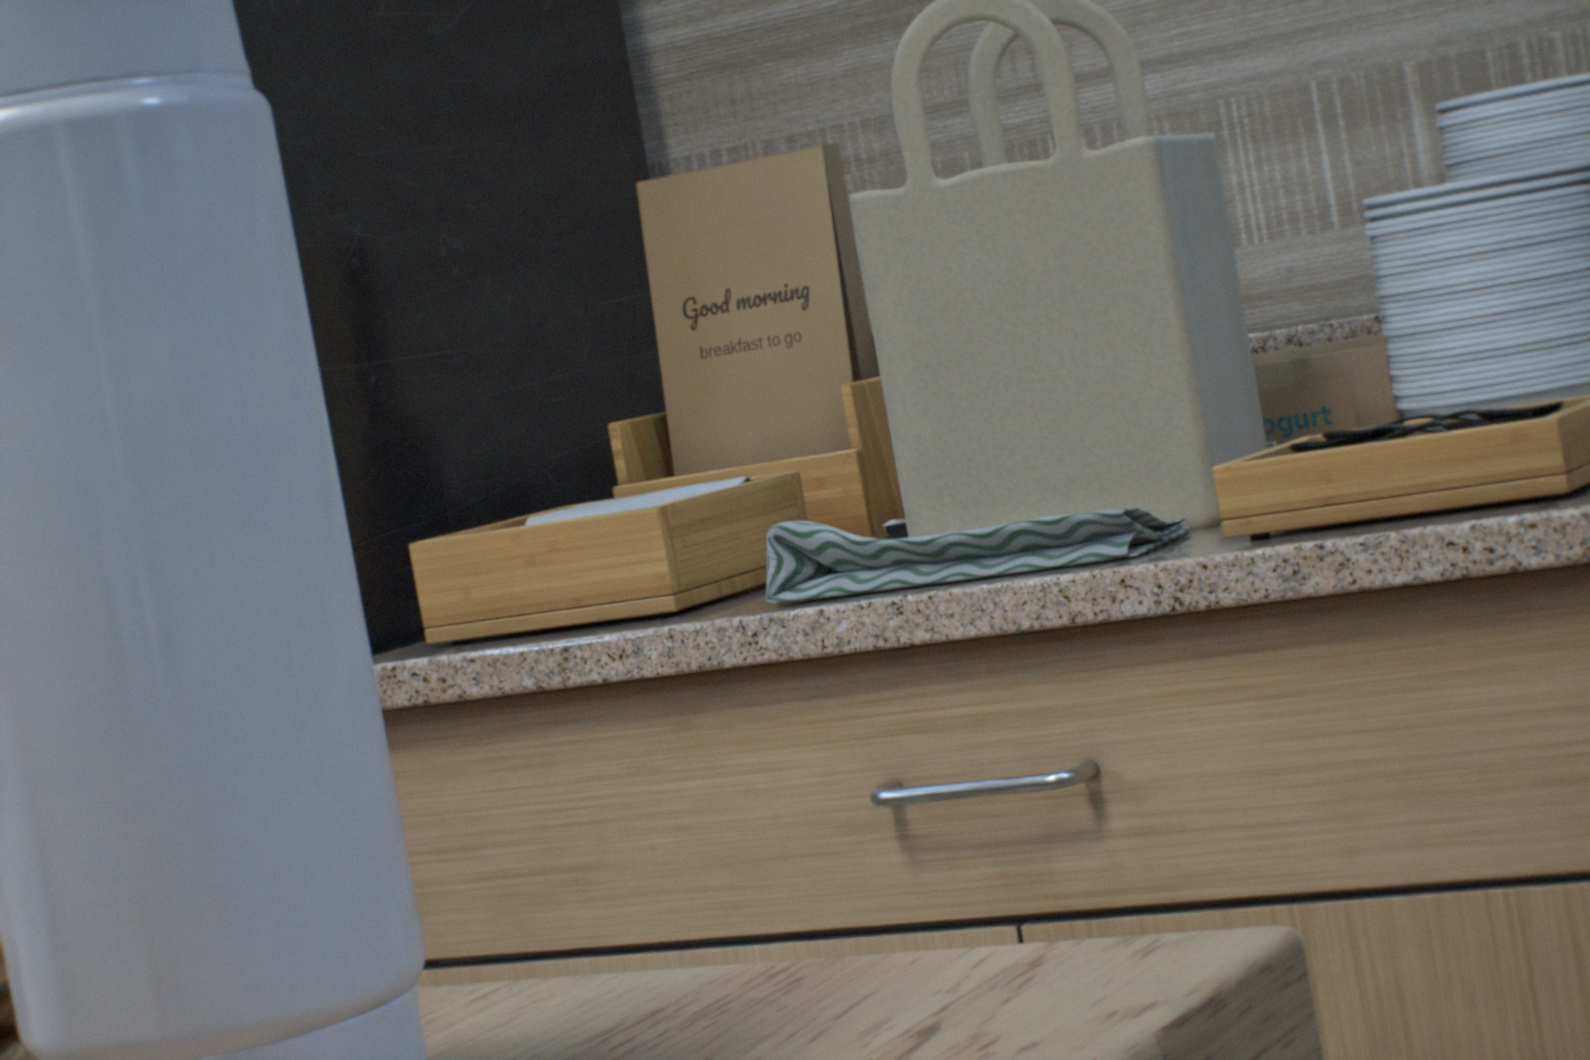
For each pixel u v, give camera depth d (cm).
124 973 48.5
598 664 200.9
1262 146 250.2
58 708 48.4
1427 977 181.9
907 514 208.5
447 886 212.0
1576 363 198.7
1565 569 175.3
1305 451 189.0
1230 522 186.0
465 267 242.9
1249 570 180.5
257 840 48.7
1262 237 251.2
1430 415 192.7
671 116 273.7
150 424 48.2
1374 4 244.8
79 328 47.9
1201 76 251.8
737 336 236.0
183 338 48.4
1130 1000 50.5
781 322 234.3
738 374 236.1
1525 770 177.8
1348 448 182.2
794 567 198.0
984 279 204.3
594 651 200.9
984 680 192.2
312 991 49.1
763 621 195.1
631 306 262.8
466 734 209.8
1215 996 50.7
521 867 209.2
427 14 242.7
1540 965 178.8
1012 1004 51.7
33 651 48.4
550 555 207.5
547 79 256.2
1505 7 240.2
